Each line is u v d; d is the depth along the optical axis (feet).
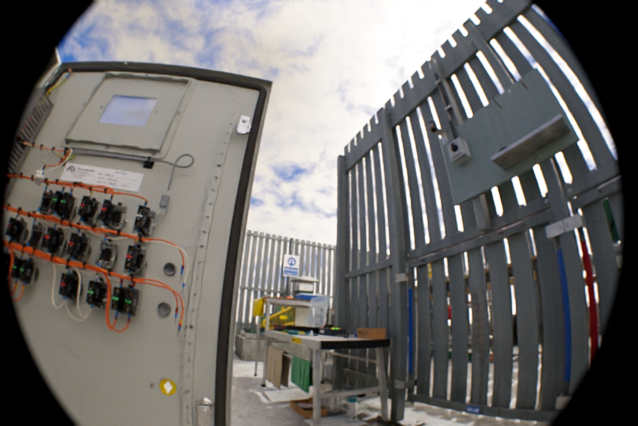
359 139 7.814
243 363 9.629
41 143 1.089
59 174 1.103
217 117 1.596
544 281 2.387
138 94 1.457
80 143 1.198
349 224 7.483
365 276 6.231
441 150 4.560
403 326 4.379
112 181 1.226
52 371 0.762
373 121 7.182
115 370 0.926
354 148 7.810
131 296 0.961
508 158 2.674
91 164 1.205
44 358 0.764
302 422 3.883
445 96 4.121
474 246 3.483
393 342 4.398
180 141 1.454
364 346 4.078
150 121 1.427
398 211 5.219
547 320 2.212
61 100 1.220
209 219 1.338
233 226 1.375
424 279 4.448
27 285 0.844
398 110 5.916
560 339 1.967
